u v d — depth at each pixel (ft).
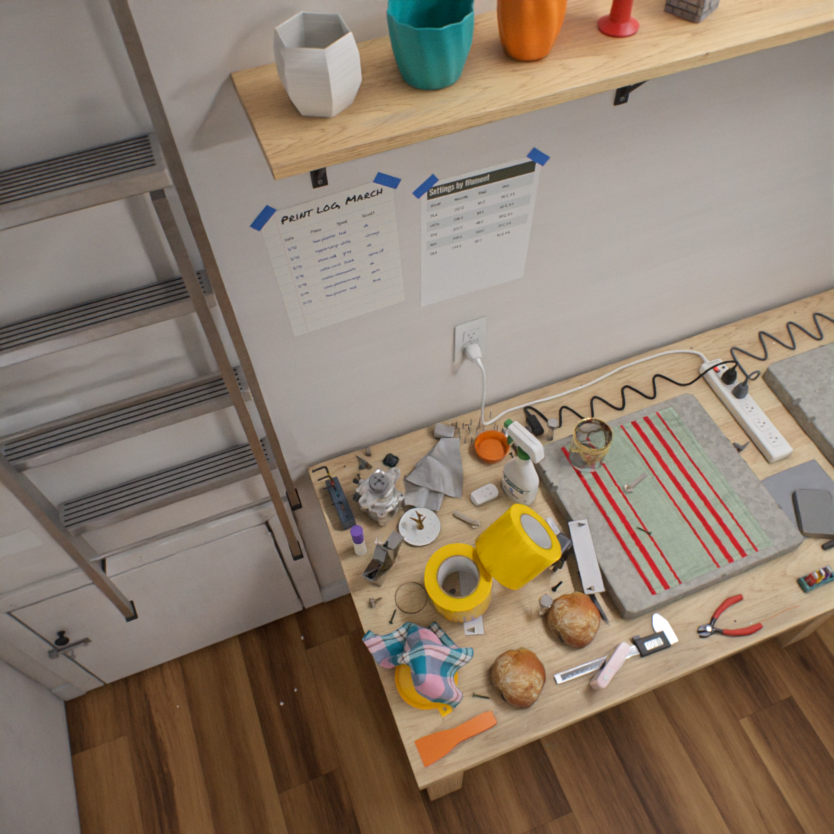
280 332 4.401
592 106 3.951
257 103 2.979
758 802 6.567
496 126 3.820
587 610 4.688
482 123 2.954
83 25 2.769
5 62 2.769
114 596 5.114
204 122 3.235
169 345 4.164
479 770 6.779
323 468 5.133
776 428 5.519
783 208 5.302
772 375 5.747
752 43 3.143
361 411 5.333
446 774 4.366
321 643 7.461
